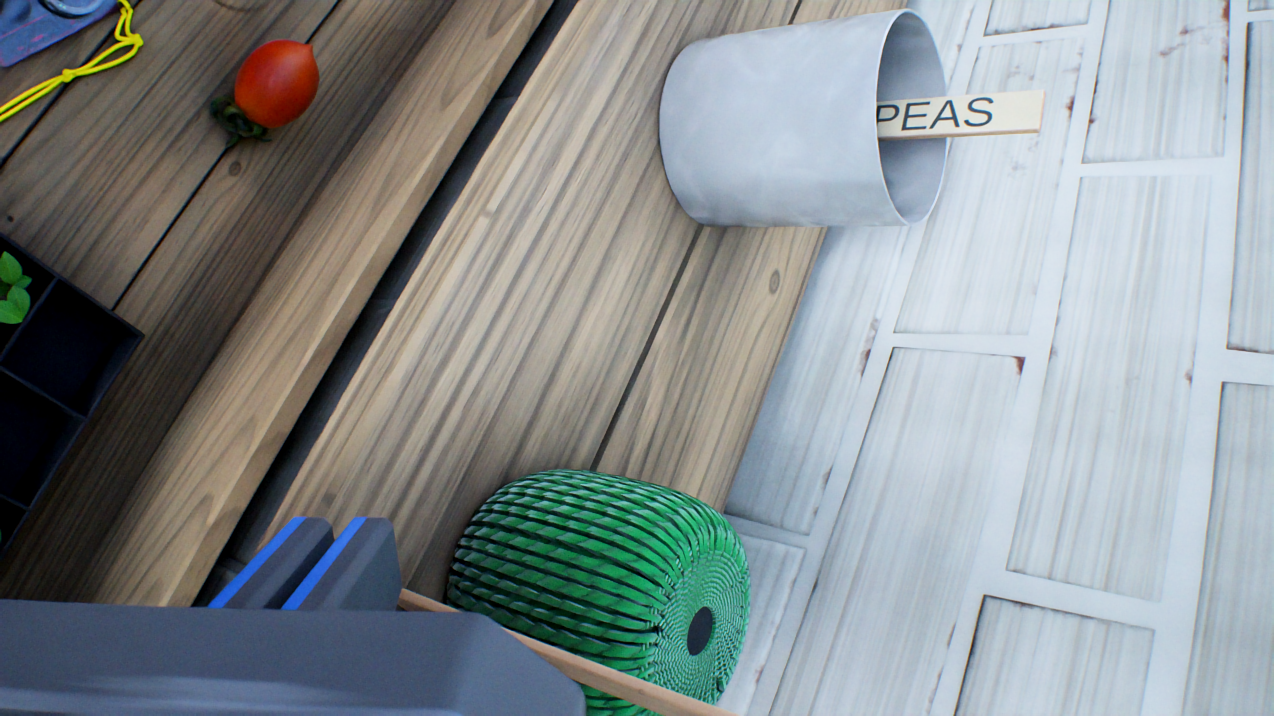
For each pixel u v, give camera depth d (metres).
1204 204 0.386
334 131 0.713
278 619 0.130
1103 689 0.301
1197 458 0.330
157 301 0.609
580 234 0.297
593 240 0.302
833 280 0.472
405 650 0.123
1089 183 0.425
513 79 0.787
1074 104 0.458
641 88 0.317
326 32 0.697
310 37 0.695
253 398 0.582
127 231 0.587
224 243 0.646
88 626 0.128
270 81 0.602
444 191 0.737
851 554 0.382
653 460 0.341
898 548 0.373
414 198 0.636
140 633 0.126
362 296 0.607
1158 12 0.459
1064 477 0.353
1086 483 0.347
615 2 0.302
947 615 0.347
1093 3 0.491
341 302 0.595
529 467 0.286
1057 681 0.311
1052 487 0.354
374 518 0.195
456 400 0.259
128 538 0.567
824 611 0.374
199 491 0.553
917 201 0.328
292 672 0.118
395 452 0.243
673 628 0.229
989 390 0.391
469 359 0.262
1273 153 0.379
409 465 0.247
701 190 0.327
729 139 0.308
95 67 0.554
